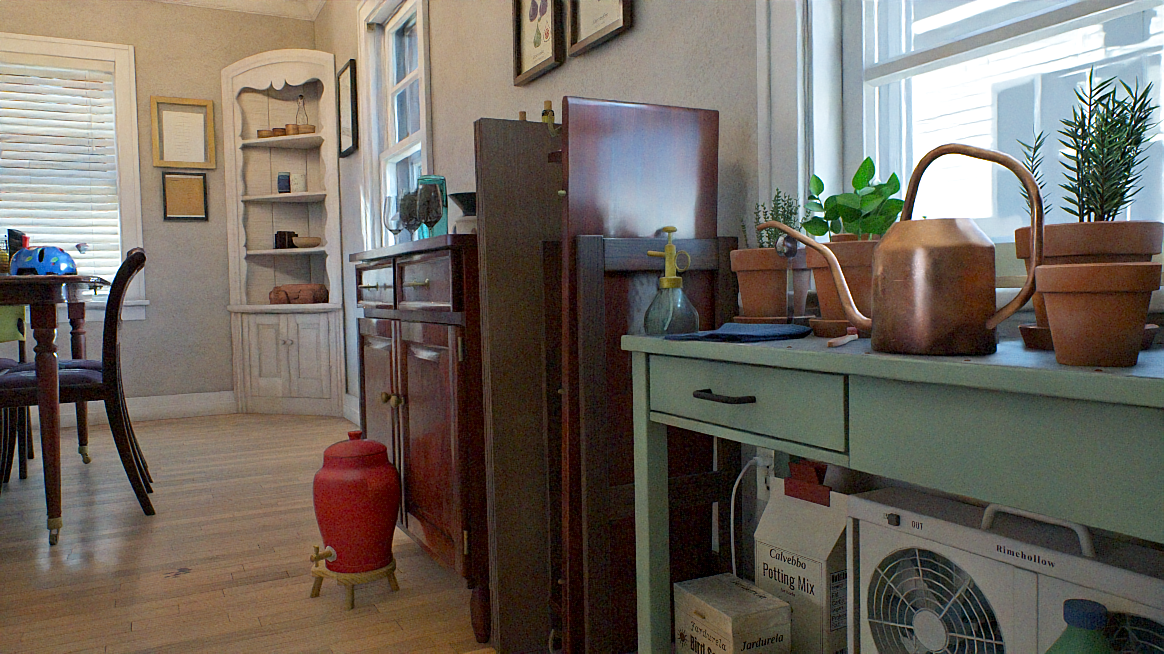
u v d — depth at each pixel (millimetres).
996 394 729
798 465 1265
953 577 1058
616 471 1457
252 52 4966
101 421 4636
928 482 797
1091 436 657
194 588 1990
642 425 1242
